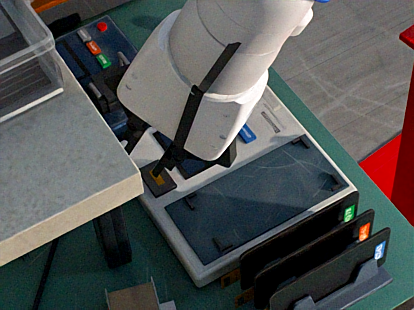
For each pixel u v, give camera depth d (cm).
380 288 97.5
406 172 164.2
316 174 103.5
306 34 225.9
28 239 56.1
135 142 81.3
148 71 71.6
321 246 94.0
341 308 95.9
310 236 97.2
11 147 59.2
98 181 57.2
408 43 140.2
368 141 205.3
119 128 109.0
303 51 222.6
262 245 93.0
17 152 59.0
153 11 124.7
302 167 104.2
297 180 103.2
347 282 96.7
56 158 58.5
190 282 99.6
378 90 213.9
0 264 56.3
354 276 96.3
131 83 74.0
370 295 97.4
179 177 104.8
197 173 104.9
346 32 225.5
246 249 98.7
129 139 82.8
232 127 72.1
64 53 116.1
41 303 99.2
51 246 102.7
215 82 66.5
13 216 56.0
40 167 58.1
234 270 94.0
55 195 56.8
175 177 104.8
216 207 101.7
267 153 105.7
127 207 105.9
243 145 107.0
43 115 60.7
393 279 98.4
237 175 104.1
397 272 98.9
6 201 56.7
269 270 91.5
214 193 102.8
